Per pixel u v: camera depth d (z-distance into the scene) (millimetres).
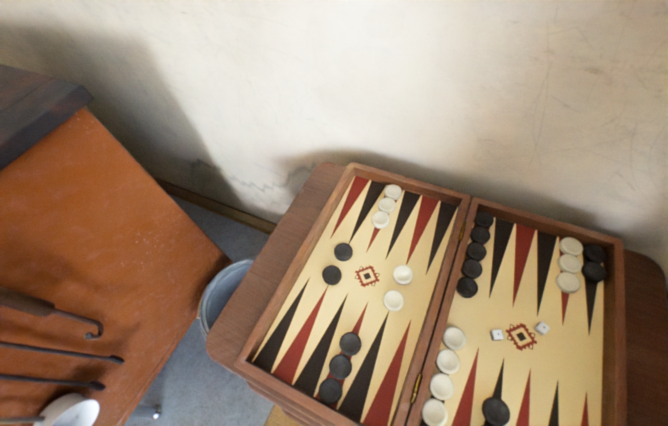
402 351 367
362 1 340
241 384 861
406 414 313
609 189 394
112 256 547
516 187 463
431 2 311
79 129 433
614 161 361
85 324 538
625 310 372
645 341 351
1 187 373
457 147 452
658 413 312
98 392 608
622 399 300
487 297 392
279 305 403
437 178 525
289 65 463
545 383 333
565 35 283
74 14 588
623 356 321
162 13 486
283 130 606
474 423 319
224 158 824
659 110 297
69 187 446
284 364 371
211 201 1159
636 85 289
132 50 604
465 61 345
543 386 332
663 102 290
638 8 245
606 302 370
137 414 765
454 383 342
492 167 453
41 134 379
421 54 361
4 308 415
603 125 333
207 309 774
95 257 517
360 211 486
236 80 544
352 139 540
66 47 707
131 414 747
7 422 431
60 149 419
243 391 851
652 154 334
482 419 321
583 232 407
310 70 454
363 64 407
